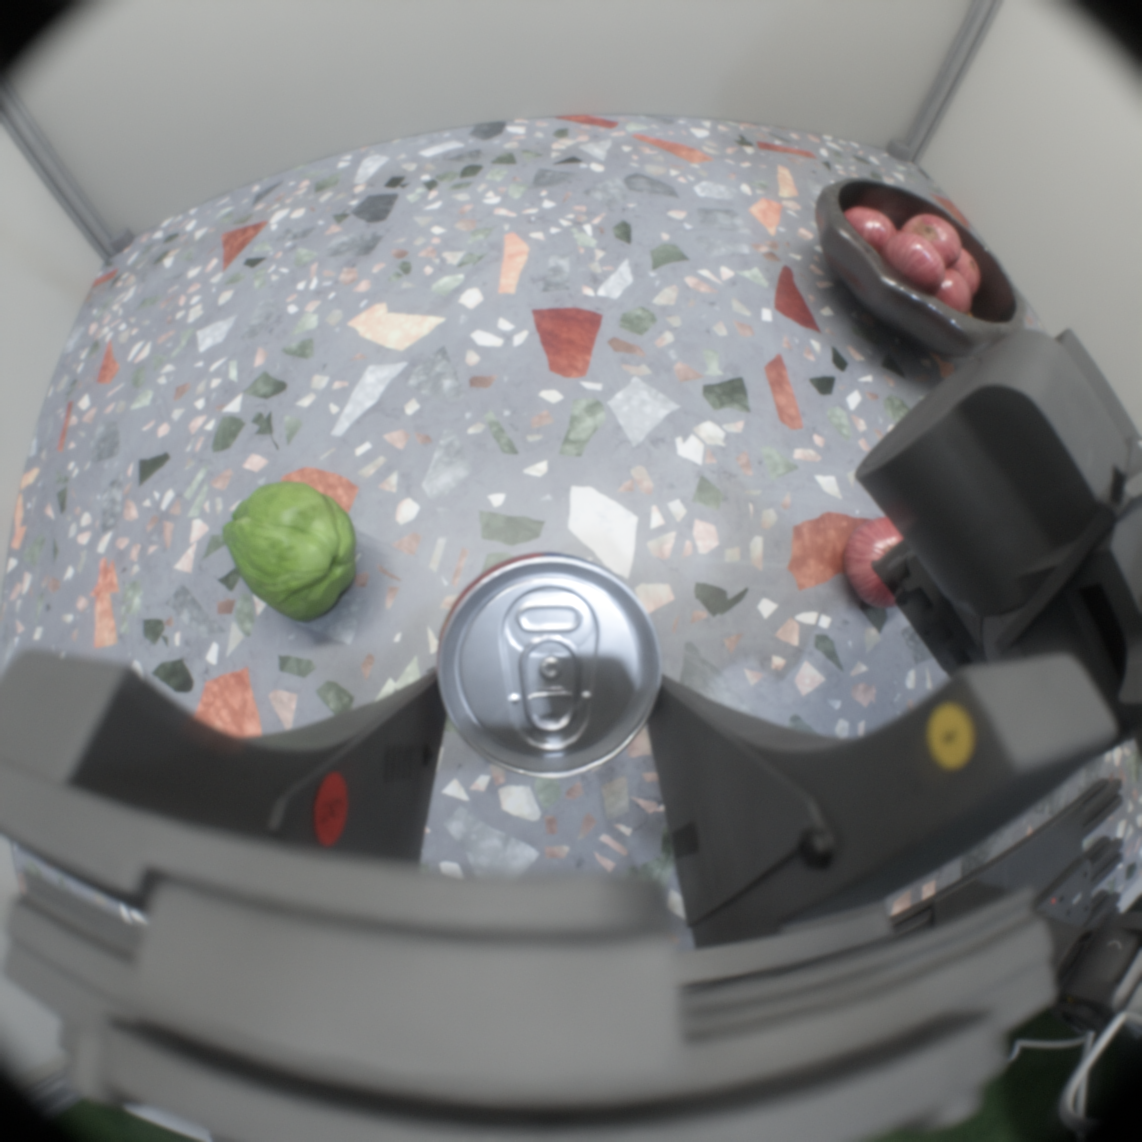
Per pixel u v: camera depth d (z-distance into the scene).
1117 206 0.261
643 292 0.423
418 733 0.110
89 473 0.365
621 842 0.302
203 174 0.444
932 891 0.287
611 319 0.412
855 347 0.418
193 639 0.327
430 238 0.442
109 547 0.344
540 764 0.123
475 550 0.352
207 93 0.331
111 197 0.393
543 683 0.123
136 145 0.343
